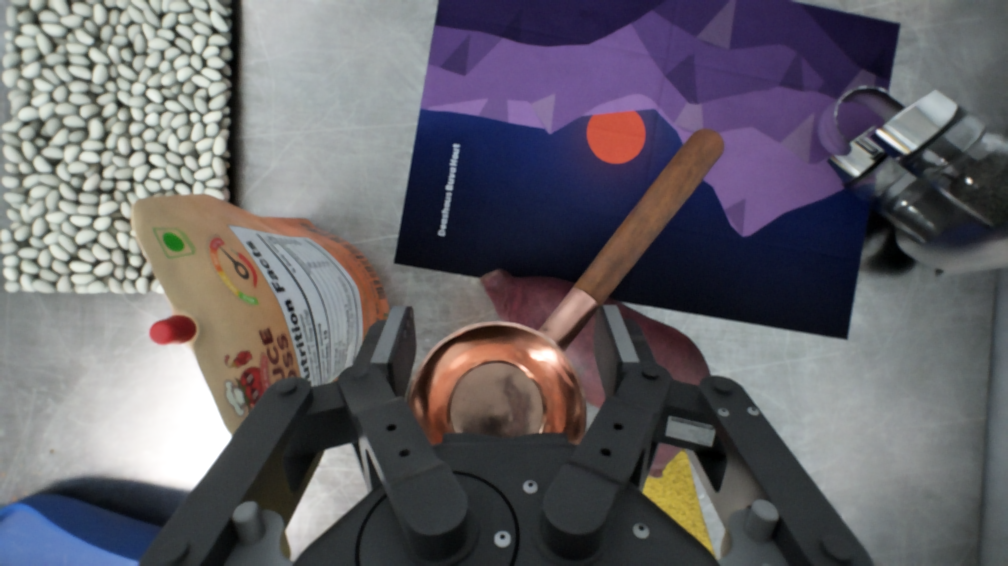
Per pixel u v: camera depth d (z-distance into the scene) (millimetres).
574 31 360
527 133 358
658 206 186
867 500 377
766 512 104
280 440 123
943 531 382
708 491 136
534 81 358
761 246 371
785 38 372
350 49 349
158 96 323
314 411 138
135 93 323
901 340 379
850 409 376
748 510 113
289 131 346
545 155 359
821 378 375
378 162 351
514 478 113
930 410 381
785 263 372
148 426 340
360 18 350
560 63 360
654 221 185
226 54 331
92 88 319
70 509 315
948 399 382
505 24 357
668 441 145
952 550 382
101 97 321
